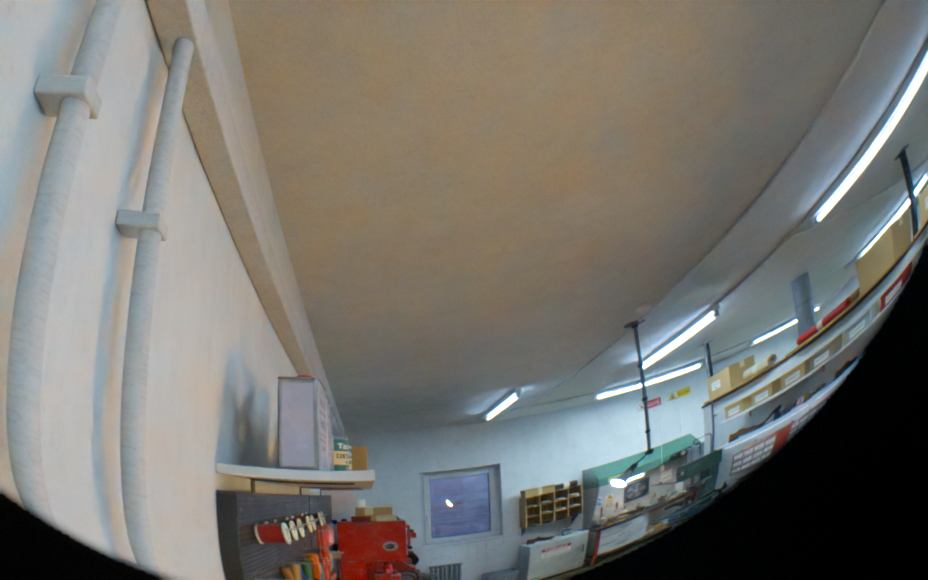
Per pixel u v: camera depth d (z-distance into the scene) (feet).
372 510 8.031
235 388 2.785
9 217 1.020
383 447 15.660
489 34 3.744
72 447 0.951
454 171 4.756
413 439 15.866
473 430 15.992
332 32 3.693
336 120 4.259
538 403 14.220
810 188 6.003
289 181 4.787
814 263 9.142
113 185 1.631
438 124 4.327
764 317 11.999
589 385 13.121
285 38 3.716
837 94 4.565
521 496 13.456
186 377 2.004
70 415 1.018
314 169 4.672
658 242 6.209
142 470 1.054
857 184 6.450
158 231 1.613
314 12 3.583
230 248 3.144
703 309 9.112
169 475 1.496
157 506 1.268
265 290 3.754
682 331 9.910
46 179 1.052
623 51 3.902
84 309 1.284
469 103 4.182
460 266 6.072
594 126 4.456
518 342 8.541
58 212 1.021
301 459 2.233
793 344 15.651
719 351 14.274
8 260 0.977
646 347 10.586
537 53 3.875
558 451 14.915
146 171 1.939
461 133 4.413
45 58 1.278
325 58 3.840
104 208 1.541
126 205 1.715
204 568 1.292
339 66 3.891
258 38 3.711
